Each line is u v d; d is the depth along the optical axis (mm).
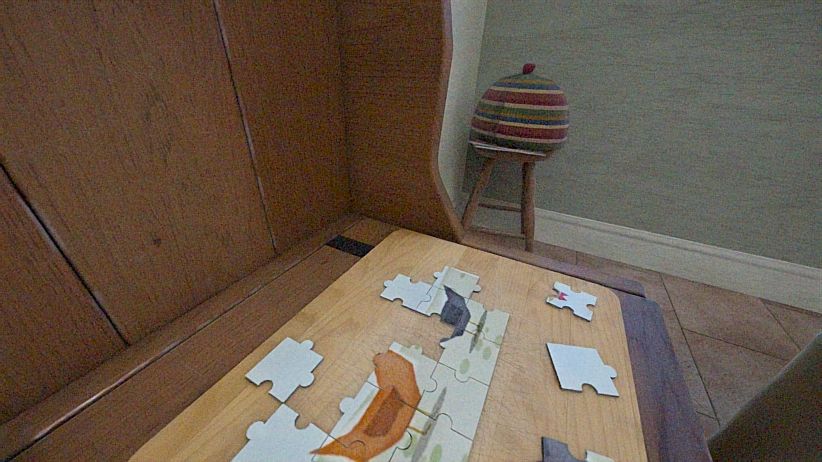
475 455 186
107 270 230
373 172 452
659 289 1037
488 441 194
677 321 904
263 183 337
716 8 790
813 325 903
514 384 230
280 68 318
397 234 430
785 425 256
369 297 311
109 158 214
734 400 686
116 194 223
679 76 882
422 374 232
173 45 230
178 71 237
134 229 238
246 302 312
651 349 273
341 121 427
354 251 400
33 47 171
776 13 747
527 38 1020
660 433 209
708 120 894
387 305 302
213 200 290
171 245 267
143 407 214
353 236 438
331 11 359
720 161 921
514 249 420
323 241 424
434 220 437
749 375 745
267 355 243
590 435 199
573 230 1217
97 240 220
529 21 997
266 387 222
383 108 396
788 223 908
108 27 196
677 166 978
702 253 1039
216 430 195
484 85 1151
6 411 199
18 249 186
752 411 282
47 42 175
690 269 1076
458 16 844
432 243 411
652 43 879
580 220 1193
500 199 1327
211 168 281
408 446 188
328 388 222
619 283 358
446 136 1016
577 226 1204
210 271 307
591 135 1055
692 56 851
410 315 291
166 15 221
